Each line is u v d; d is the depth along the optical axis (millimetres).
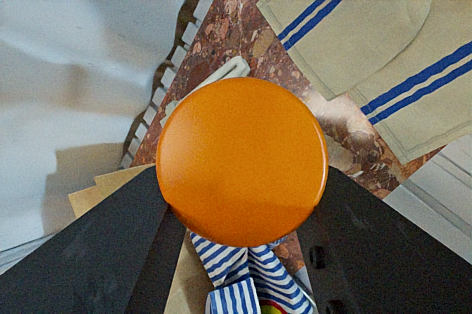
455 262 55
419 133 232
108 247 60
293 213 72
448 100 219
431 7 215
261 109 68
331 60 258
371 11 218
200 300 316
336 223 66
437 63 219
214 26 321
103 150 406
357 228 64
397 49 219
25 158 311
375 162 254
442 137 225
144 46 324
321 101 271
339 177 86
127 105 366
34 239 425
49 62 257
